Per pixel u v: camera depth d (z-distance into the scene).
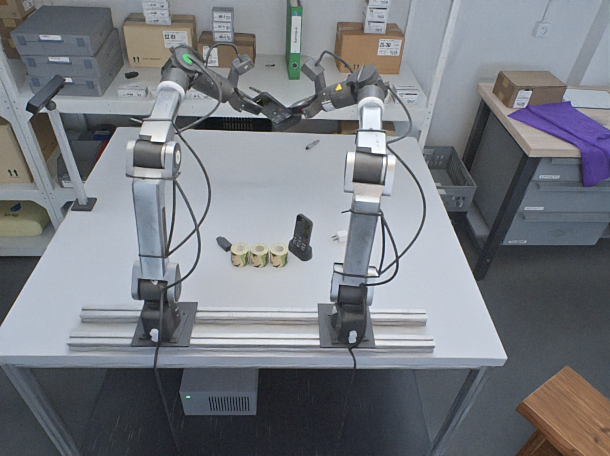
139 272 0.957
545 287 2.494
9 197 2.159
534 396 1.579
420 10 2.280
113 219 1.390
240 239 1.353
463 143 2.803
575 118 2.133
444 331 1.138
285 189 1.555
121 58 2.113
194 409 1.587
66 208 2.625
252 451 1.531
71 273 1.217
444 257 1.342
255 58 2.308
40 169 2.068
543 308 2.379
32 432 1.765
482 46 2.417
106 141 2.274
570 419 1.523
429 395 1.970
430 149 2.818
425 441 1.588
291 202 1.502
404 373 1.785
